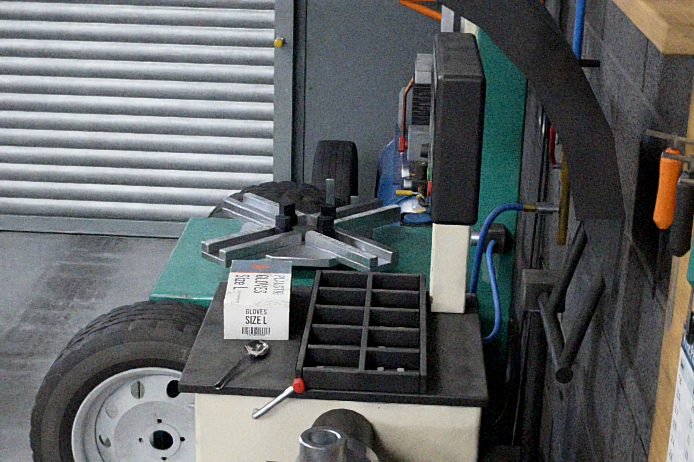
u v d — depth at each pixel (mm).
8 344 4274
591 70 2583
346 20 5063
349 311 2426
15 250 5137
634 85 2110
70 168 5276
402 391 2164
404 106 4430
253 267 2518
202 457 2249
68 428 2992
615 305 2187
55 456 3006
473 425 2200
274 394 2179
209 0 5012
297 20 5074
